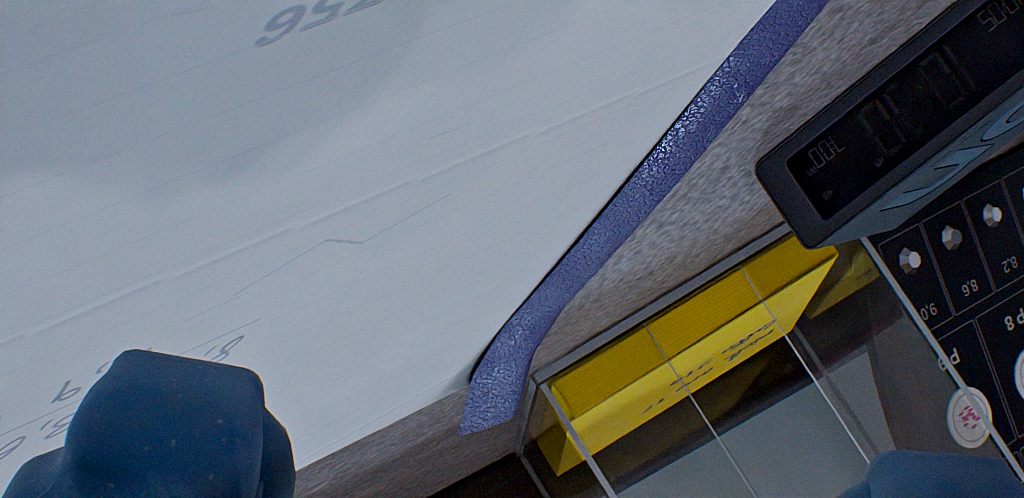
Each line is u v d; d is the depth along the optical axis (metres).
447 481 0.605
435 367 0.419
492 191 0.325
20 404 0.282
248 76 0.226
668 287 0.530
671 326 0.536
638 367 0.533
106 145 0.220
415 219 0.314
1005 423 0.648
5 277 0.237
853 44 0.408
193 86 0.219
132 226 0.246
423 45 0.249
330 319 0.338
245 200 0.261
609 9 0.278
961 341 0.643
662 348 0.534
